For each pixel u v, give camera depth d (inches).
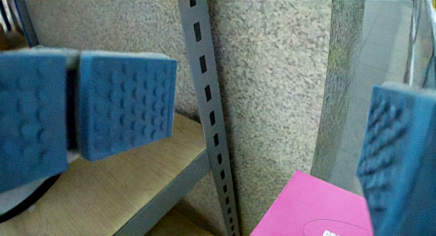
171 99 3.15
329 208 8.94
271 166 14.71
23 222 10.34
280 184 15.15
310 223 8.60
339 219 8.48
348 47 11.72
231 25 10.93
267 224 8.87
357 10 11.65
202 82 11.61
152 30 14.64
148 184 12.20
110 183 12.40
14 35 47.52
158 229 28.36
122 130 2.48
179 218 29.41
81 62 2.04
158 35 14.54
